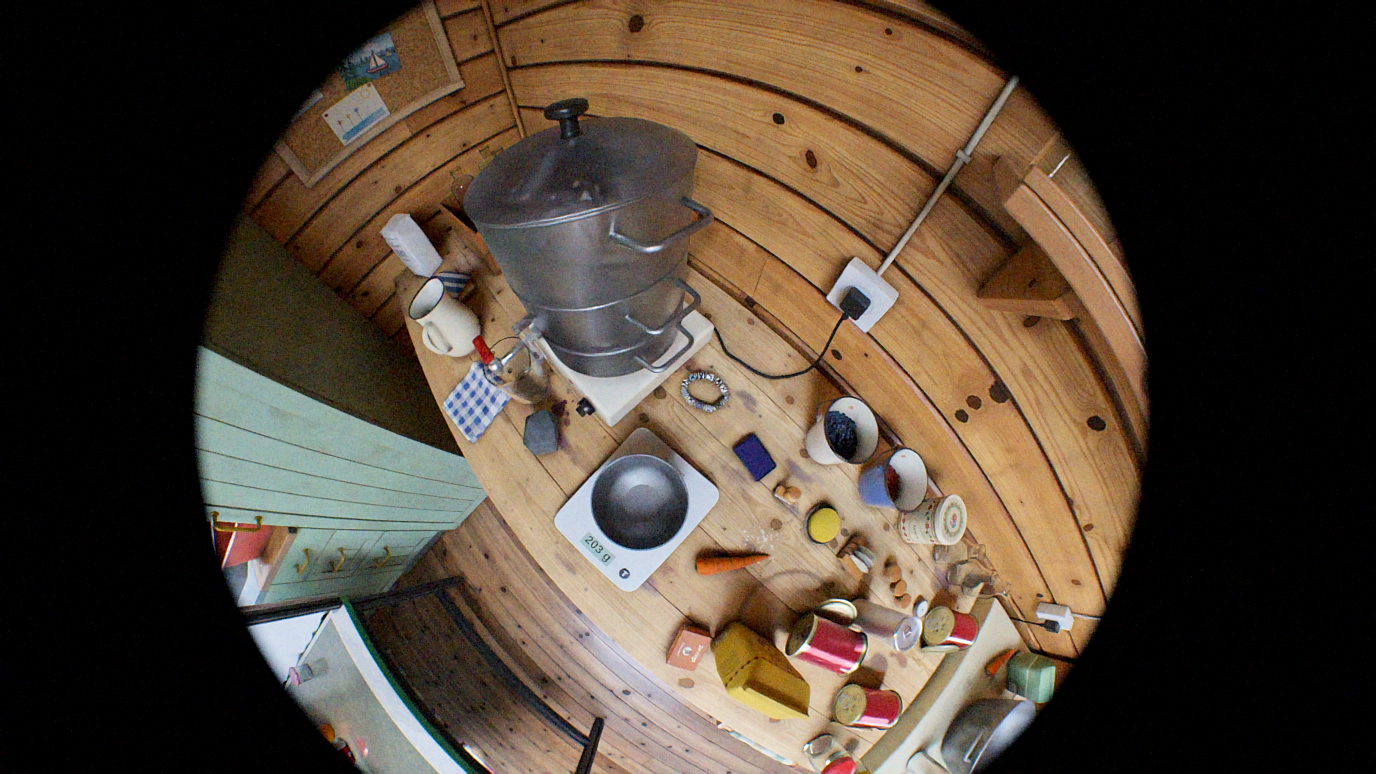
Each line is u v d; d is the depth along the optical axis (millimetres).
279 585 294
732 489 493
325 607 343
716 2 143
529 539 455
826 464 499
